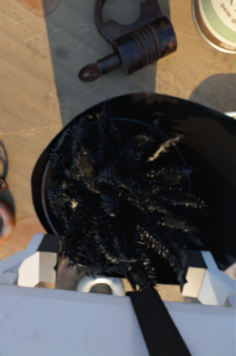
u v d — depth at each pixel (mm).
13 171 312
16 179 314
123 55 268
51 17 289
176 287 355
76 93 304
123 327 87
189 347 83
